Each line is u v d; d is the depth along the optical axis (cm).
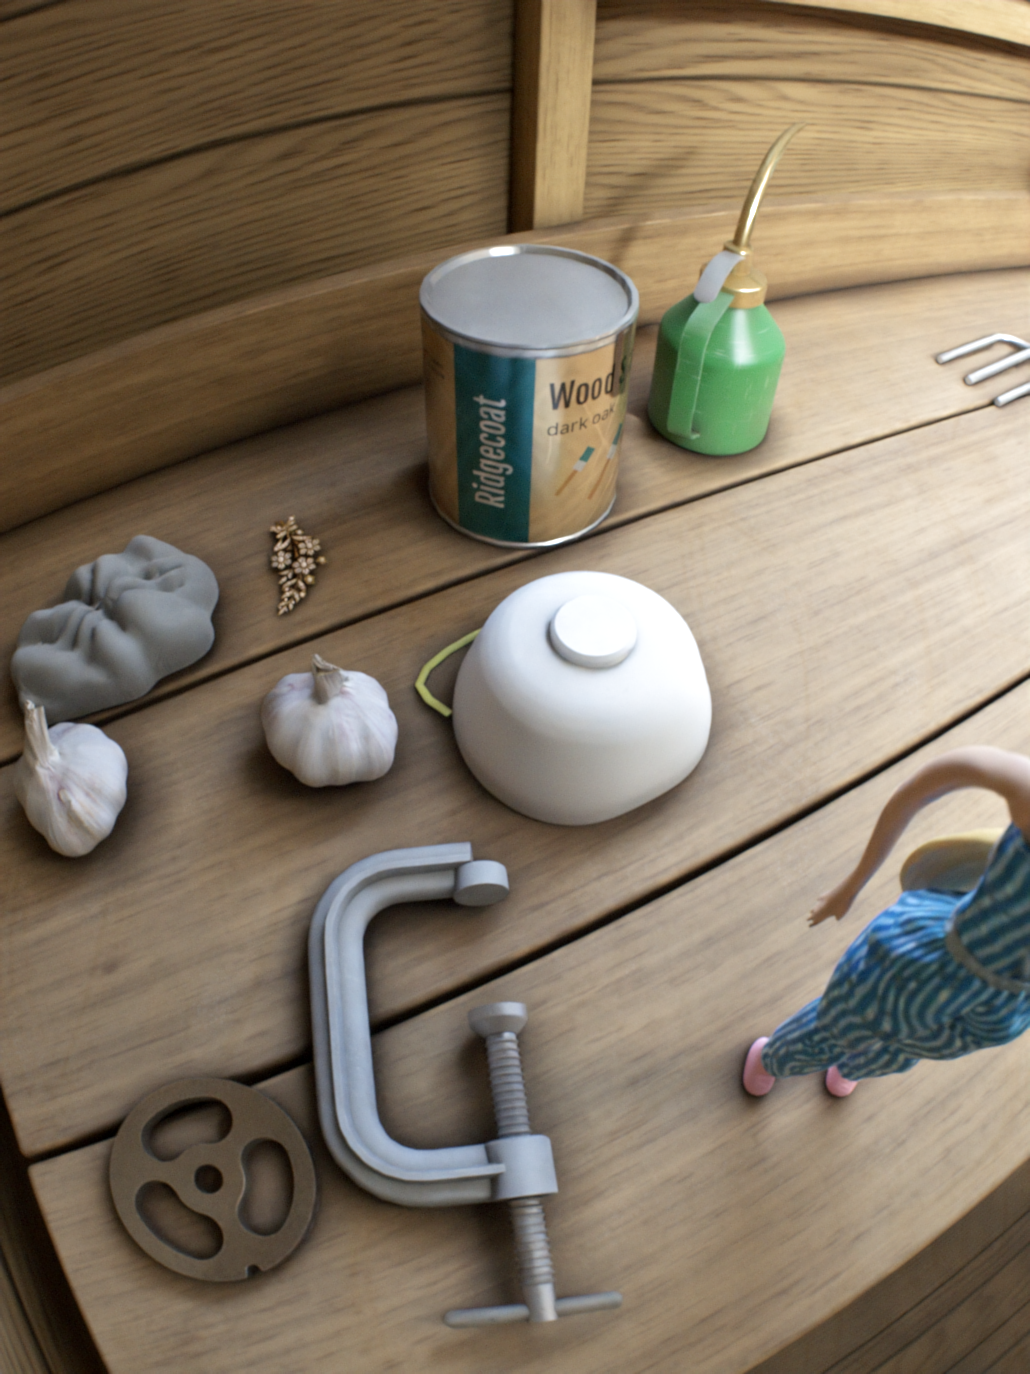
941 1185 28.8
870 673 44.0
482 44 44.8
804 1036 24.9
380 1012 33.4
